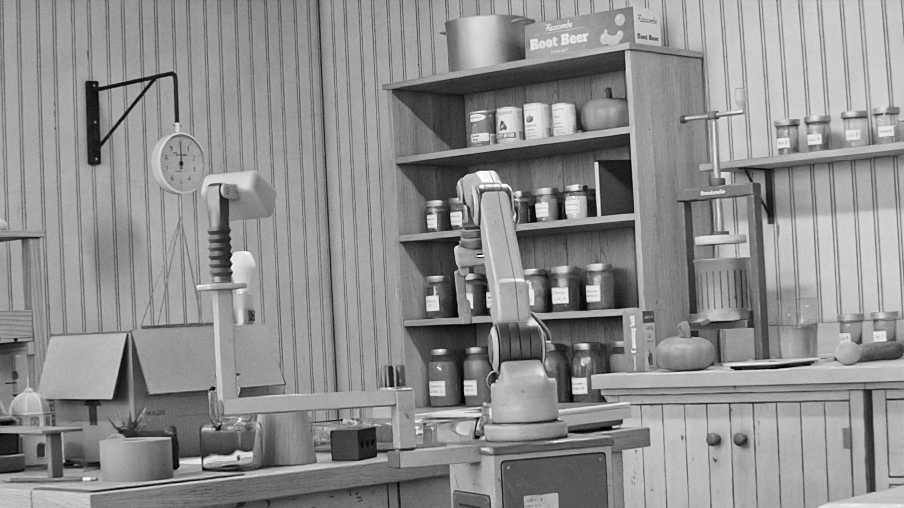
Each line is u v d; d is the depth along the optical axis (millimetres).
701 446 4719
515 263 2926
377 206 6360
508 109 5581
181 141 5506
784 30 5245
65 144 5727
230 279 2632
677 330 5257
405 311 5801
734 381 4607
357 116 6424
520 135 5589
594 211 5608
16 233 4998
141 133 5949
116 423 3272
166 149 5463
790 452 4536
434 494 3183
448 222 5967
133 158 5919
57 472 2935
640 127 5192
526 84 5858
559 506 2727
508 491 2696
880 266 5040
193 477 2799
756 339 4939
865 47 5065
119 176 5873
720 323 4982
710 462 4700
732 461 4658
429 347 5868
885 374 4312
